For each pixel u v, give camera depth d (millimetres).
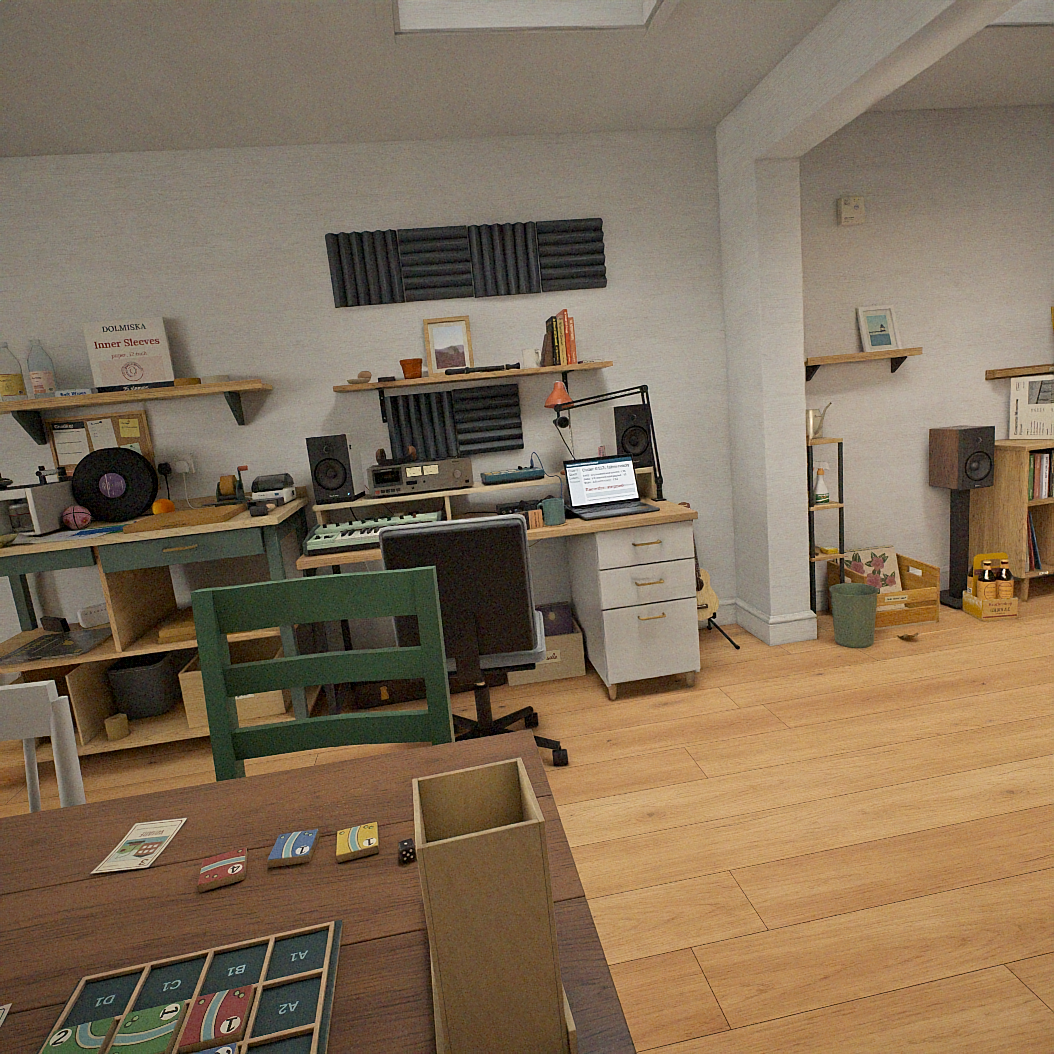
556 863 666
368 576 1101
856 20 2018
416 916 613
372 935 596
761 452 2935
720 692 2631
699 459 3226
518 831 427
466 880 425
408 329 2918
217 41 1966
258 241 2769
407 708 2769
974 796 1847
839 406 3295
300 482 2952
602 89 2513
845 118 2355
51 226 2644
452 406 2987
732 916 1513
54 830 812
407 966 558
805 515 2984
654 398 3142
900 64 1981
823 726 2297
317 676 1122
